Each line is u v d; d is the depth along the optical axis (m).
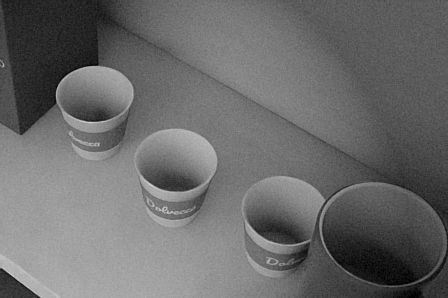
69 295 0.613
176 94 0.716
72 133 0.656
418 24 0.548
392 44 0.573
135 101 0.713
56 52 0.672
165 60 0.738
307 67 0.642
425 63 0.565
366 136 0.647
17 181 0.671
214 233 0.638
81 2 0.663
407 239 0.558
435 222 0.524
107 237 0.639
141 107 0.709
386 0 0.553
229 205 0.651
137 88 0.721
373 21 0.572
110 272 0.622
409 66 0.576
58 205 0.657
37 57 0.655
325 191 0.655
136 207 0.653
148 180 0.644
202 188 0.601
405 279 0.577
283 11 0.621
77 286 0.617
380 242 0.579
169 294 0.610
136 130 0.695
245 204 0.586
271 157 0.675
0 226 0.648
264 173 0.667
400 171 0.647
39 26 0.635
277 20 0.631
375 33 0.577
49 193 0.663
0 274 1.244
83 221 0.648
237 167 0.671
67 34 0.671
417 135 0.611
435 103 0.581
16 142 0.693
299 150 0.678
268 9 0.630
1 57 0.633
